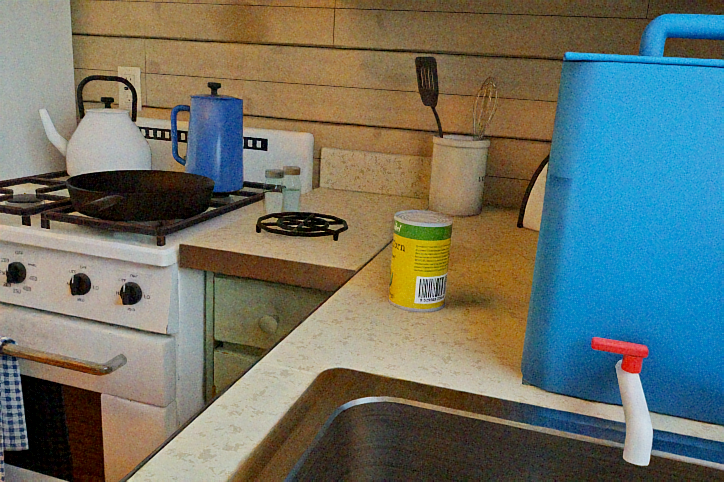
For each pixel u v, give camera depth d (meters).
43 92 1.581
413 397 0.558
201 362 1.146
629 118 0.511
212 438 0.482
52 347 1.097
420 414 0.550
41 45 1.555
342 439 0.540
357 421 0.550
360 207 1.366
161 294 1.022
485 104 1.430
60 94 1.636
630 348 0.523
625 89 0.507
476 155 1.311
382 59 1.476
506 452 0.533
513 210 1.441
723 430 0.542
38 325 1.095
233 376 1.100
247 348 1.102
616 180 0.525
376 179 1.527
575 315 0.561
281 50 1.543
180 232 1.168
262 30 1.546
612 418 0.550
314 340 0.671
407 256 0.759
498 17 1.380
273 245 1.025
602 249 0.541
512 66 1.395
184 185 1.292
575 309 0.560
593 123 0.521
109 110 1.431
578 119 0.527
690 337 0.536
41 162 1.605
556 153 0.550
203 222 1.254
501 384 0.599
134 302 1.024
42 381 1.467
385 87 1.489
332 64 1.514
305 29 1.514
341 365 0.617
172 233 1.158
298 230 1.082
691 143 0.502
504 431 0.531
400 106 1.489
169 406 1.068
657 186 0.517
